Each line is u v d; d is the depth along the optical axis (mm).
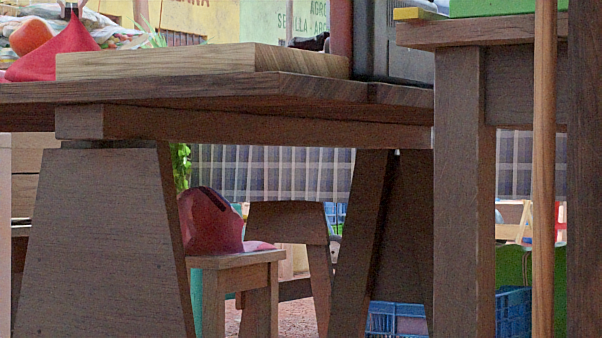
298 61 1415
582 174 1164
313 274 3629
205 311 2298
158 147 1506
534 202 1208
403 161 2243
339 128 1992
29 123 2258
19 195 3055
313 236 3608
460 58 1363
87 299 1539
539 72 1202
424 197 2221
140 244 1494
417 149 2229
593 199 1161
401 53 1613
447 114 1372
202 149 3734
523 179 3164
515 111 1347
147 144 1511
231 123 1719
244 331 3762
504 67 1354
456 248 1366
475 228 1354
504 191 3183
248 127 1757
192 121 1637
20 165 3057
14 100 1506
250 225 3728
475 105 1354
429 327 2216
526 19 1285
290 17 6203
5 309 1234
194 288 3937
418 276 2259
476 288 1354
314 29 14486
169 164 1519
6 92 1513
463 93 1361
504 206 9407
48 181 1574
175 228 1480
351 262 2302
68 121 1505
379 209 2273
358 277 2294
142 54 1418
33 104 1529
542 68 1201
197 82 1357
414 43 1355
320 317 3617
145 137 1549
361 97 1463
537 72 1204
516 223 9356
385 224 2295
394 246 2285
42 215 1580
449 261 1371
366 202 2285
